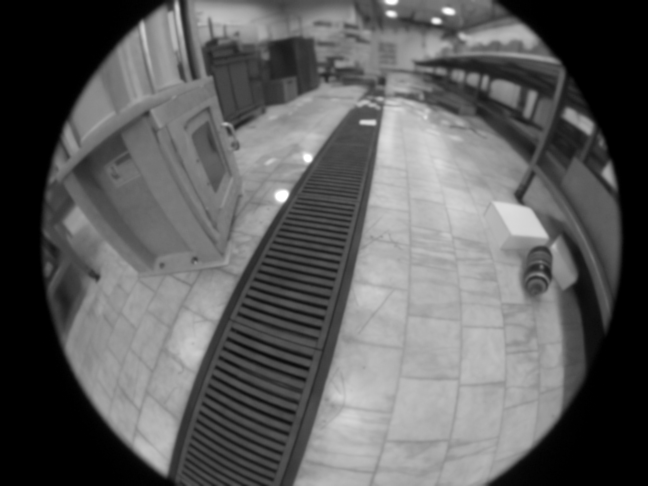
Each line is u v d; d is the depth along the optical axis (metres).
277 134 1.214
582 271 0.410
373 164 0.878
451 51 1.896
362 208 0.682
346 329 0.427
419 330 0.410
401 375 0.348
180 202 0.367
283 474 0.203
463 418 0.254
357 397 0.325
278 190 0.773
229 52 0.914
